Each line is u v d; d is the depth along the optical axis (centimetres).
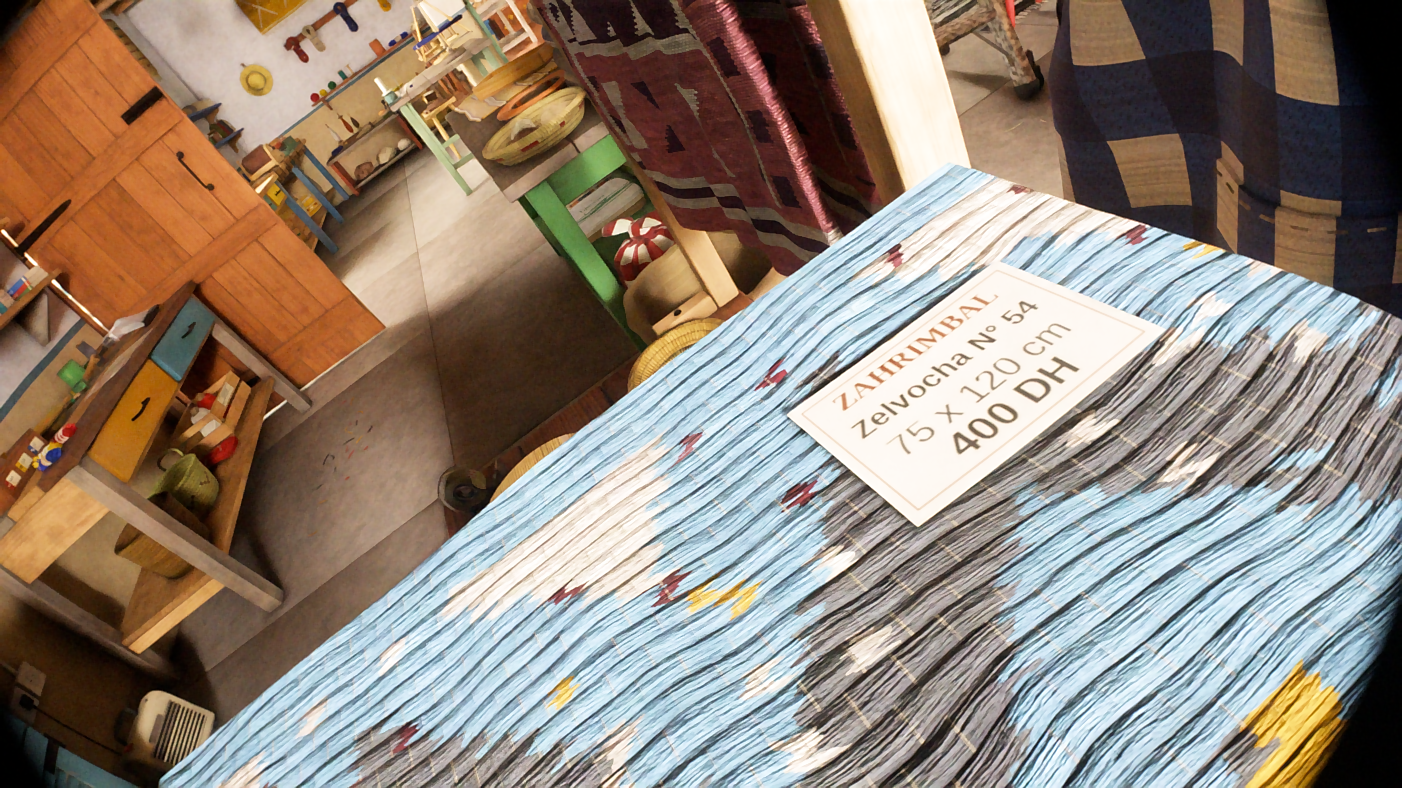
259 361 288.5
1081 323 16.4
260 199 280.2
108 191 256.6
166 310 240.5
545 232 255.5
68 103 234.3
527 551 20.1
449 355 268.1
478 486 90.0
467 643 18.7
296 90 654.8
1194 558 11.3
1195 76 30.1
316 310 312.8
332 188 695.6
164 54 589.8
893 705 12.2
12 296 222.0
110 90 238.5
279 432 305.9
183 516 192.9
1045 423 14.9
